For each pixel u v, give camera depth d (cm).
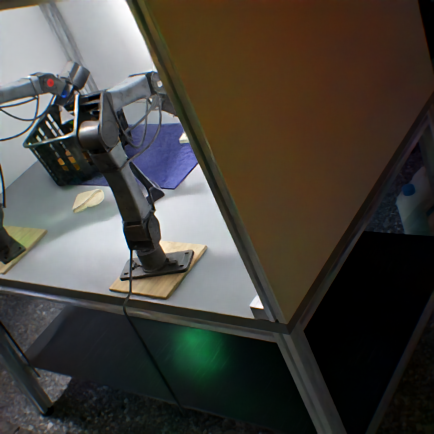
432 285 226.0
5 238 224.1
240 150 142.2
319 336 225.8
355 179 179.5
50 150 238.9
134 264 192.3
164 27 123.6
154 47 126.5
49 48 274.5
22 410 286.3
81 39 275.7
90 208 230.3
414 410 222.8
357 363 212.5
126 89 178.9
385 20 186.4
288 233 157.4
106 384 243.1
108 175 177.2
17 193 256.9
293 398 210.7
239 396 218.4
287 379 217.0
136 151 249.1
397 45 192.6
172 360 240.6
